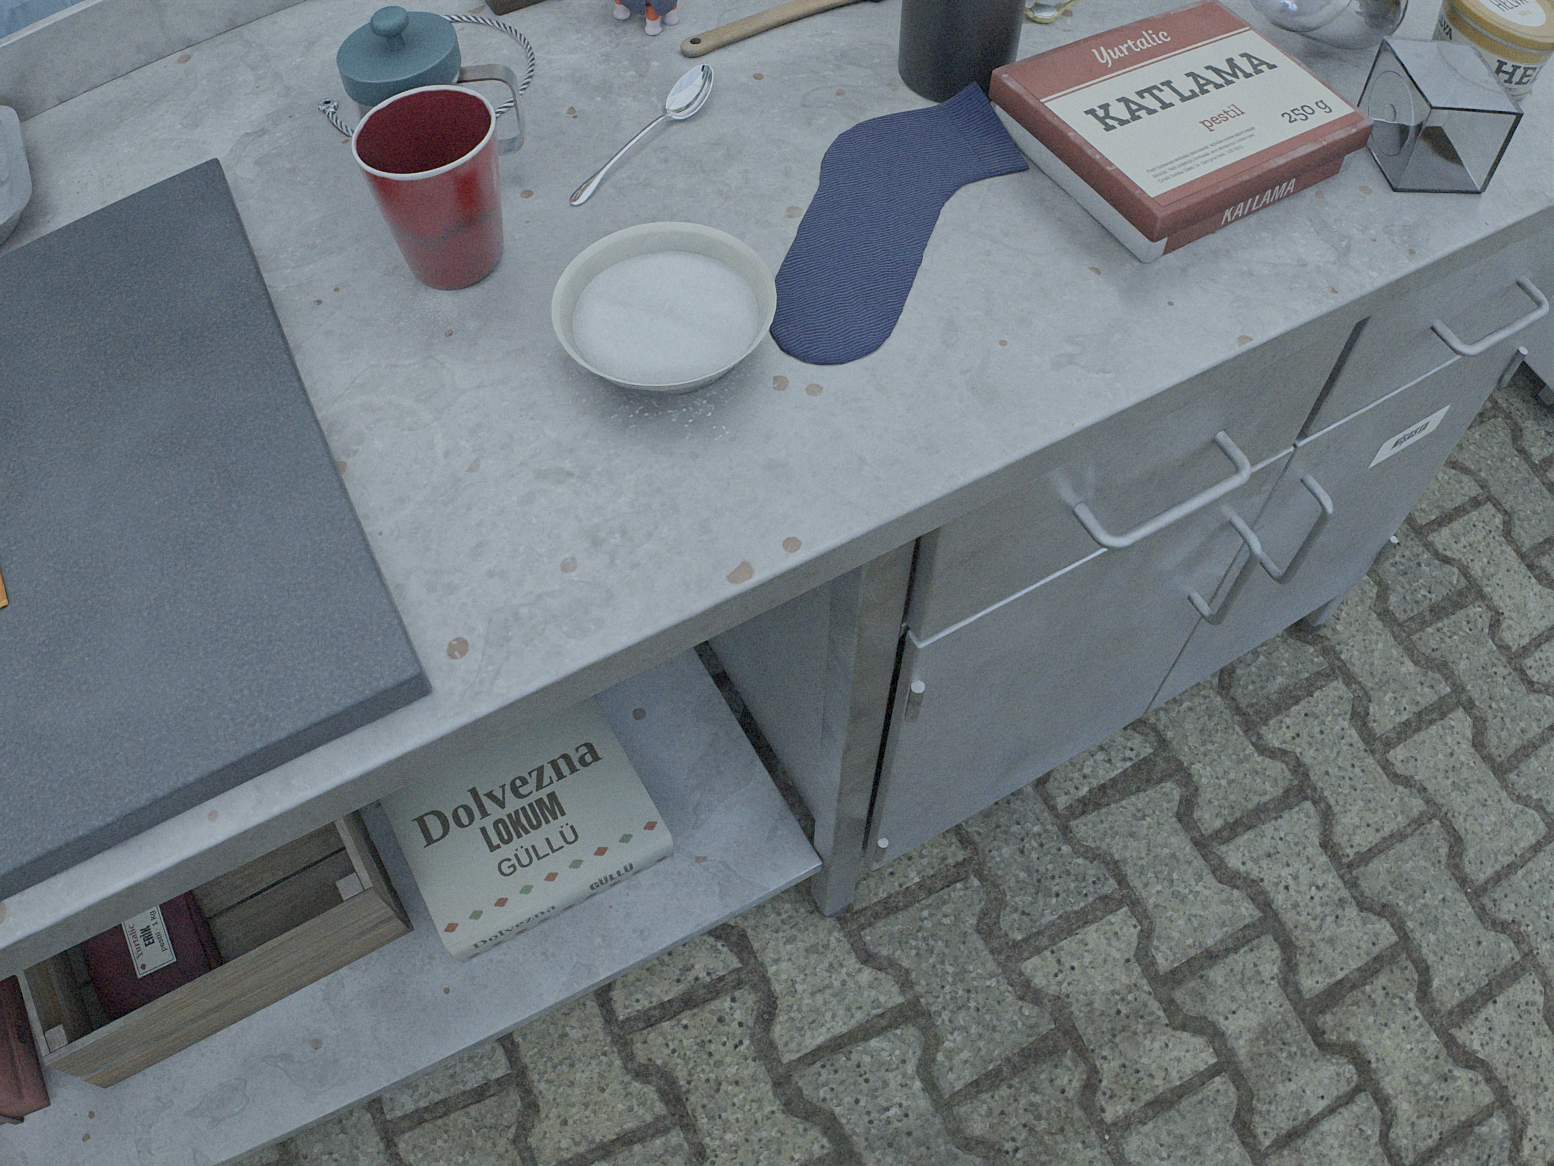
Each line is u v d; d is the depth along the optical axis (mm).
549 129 768
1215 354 677
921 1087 1268
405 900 1177
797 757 1172
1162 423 730
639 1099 1256
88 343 645
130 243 686
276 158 758
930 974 1331
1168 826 1421
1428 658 1540
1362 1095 1251
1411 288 743
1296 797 1441
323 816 555
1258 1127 1237
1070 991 1321
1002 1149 1234
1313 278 712
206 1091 1069
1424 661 1537
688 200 733
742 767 1258
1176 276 708
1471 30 791
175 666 541
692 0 846
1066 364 670
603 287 671
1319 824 1422
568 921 1172
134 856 517
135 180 752
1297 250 724
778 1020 1304
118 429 612
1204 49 759
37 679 535
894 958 1341
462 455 633
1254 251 722
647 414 648
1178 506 759
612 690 1300
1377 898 1372
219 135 773
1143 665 1146
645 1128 1244
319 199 736
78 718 526
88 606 556
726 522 614
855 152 753
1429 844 1404
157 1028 1015
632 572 598
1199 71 746
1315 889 1378
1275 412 817
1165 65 747
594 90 789
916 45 757
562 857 1137
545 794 1169
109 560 570
